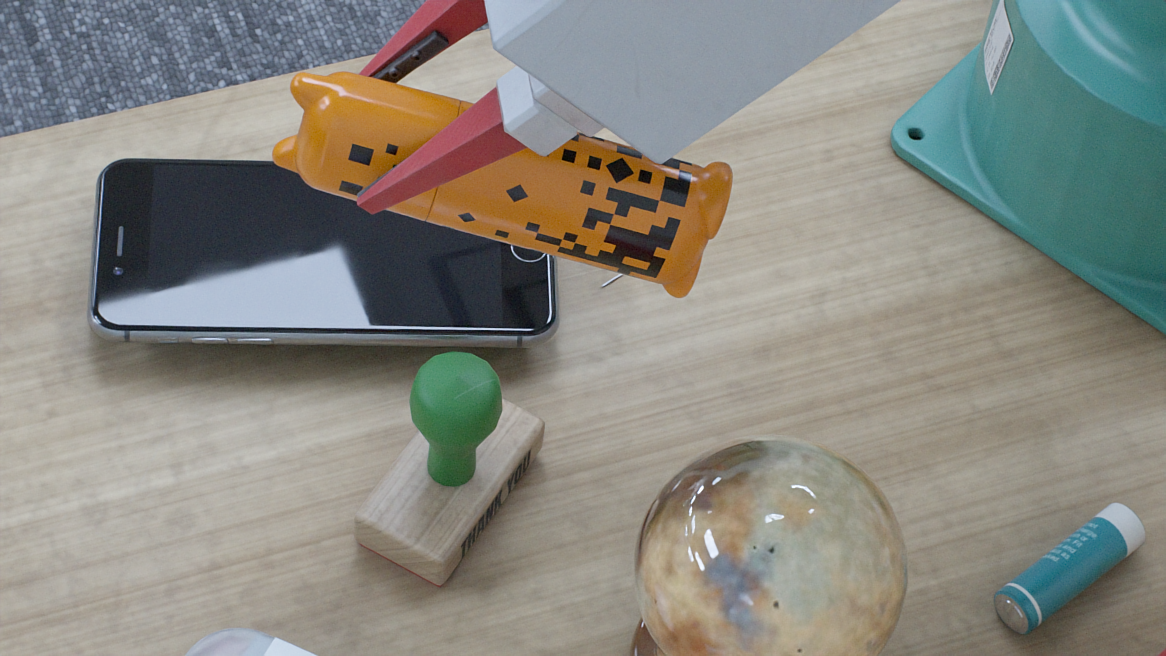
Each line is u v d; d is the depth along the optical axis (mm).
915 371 895
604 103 693
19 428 858
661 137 705
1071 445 884
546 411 876
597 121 699
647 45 680
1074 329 909
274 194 892
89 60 1942
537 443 855
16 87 1923
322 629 827
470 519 832
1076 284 920
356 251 882
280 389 873
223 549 840
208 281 871
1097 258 912
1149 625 848
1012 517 867
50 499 845
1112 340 908
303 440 864
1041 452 881
